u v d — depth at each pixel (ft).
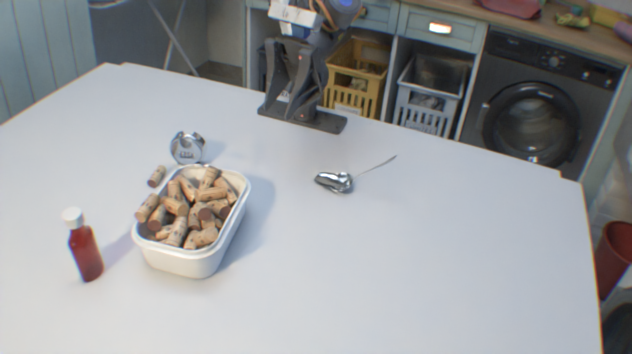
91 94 3.468
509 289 2.165
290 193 2.654
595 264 5.484
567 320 2.008
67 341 1.725
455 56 7.767
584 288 2.181
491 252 2.373
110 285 2.000
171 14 8.159
